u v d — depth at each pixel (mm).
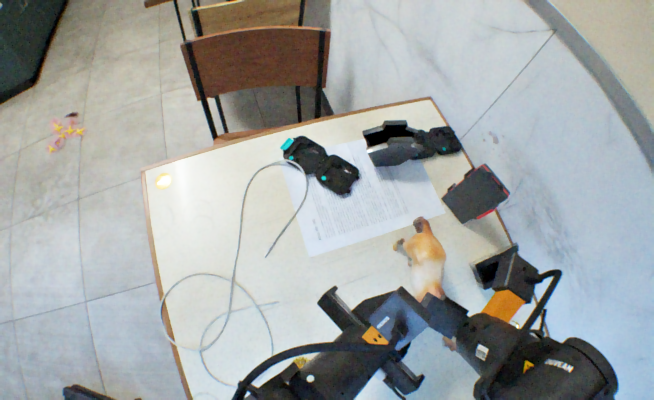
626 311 292
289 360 418
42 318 973
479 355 201
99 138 1364
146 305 1080
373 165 565
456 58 548
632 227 277
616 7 205
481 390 152
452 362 432
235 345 419
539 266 483
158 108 1466
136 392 930
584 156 340
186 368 396
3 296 965
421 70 679
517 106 444
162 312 426
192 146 1390
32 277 1036
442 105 650
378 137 528
